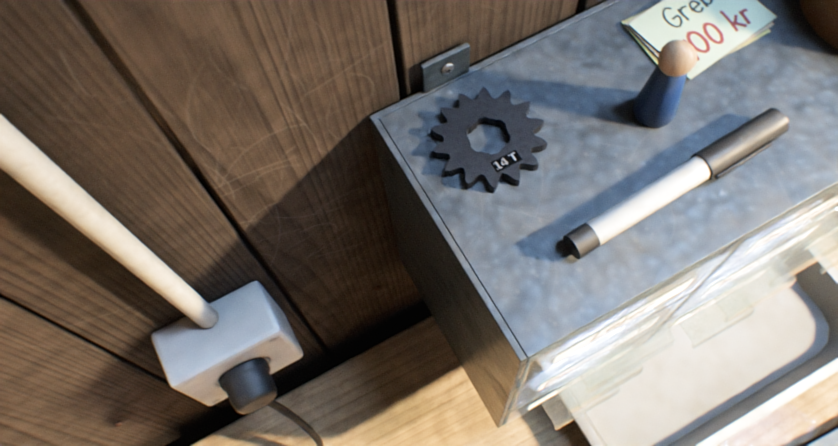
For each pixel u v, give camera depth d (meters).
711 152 0.377
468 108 0.406
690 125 0.403
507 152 0.394
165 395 0.629
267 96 0.358
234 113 0.356
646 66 0.420
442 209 0.390
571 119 0.408
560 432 0.699
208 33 0.304
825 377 0.664
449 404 0.715
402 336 0.745
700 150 0.382
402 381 0.727
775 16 0.424
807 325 0.726
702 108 0.407
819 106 0.404
